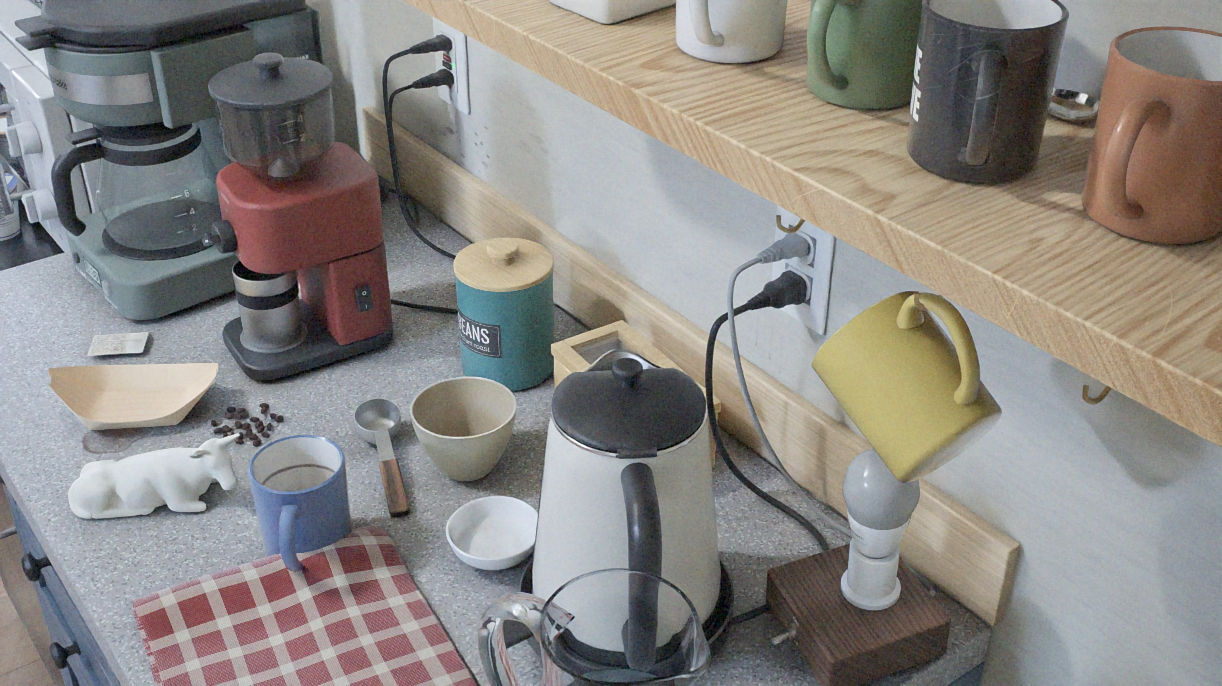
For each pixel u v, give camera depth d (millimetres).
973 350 795
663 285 1388
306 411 1377
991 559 1098
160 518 1236
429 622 1120
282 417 1362
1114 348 654
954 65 756
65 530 1222
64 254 1648
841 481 1226
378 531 1198
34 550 1690
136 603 1110
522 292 1342
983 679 1180
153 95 1410
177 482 1226
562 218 1510
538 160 1510
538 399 1396
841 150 830
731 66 945
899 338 821
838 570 1111
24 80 1637
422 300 1560
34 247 1806
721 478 1288
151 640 1092
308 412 1375
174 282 1505
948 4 801
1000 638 1144
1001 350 1036
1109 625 1038
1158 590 987
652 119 903
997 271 706
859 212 769
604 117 1374
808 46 836
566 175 1472
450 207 1694
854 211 772
